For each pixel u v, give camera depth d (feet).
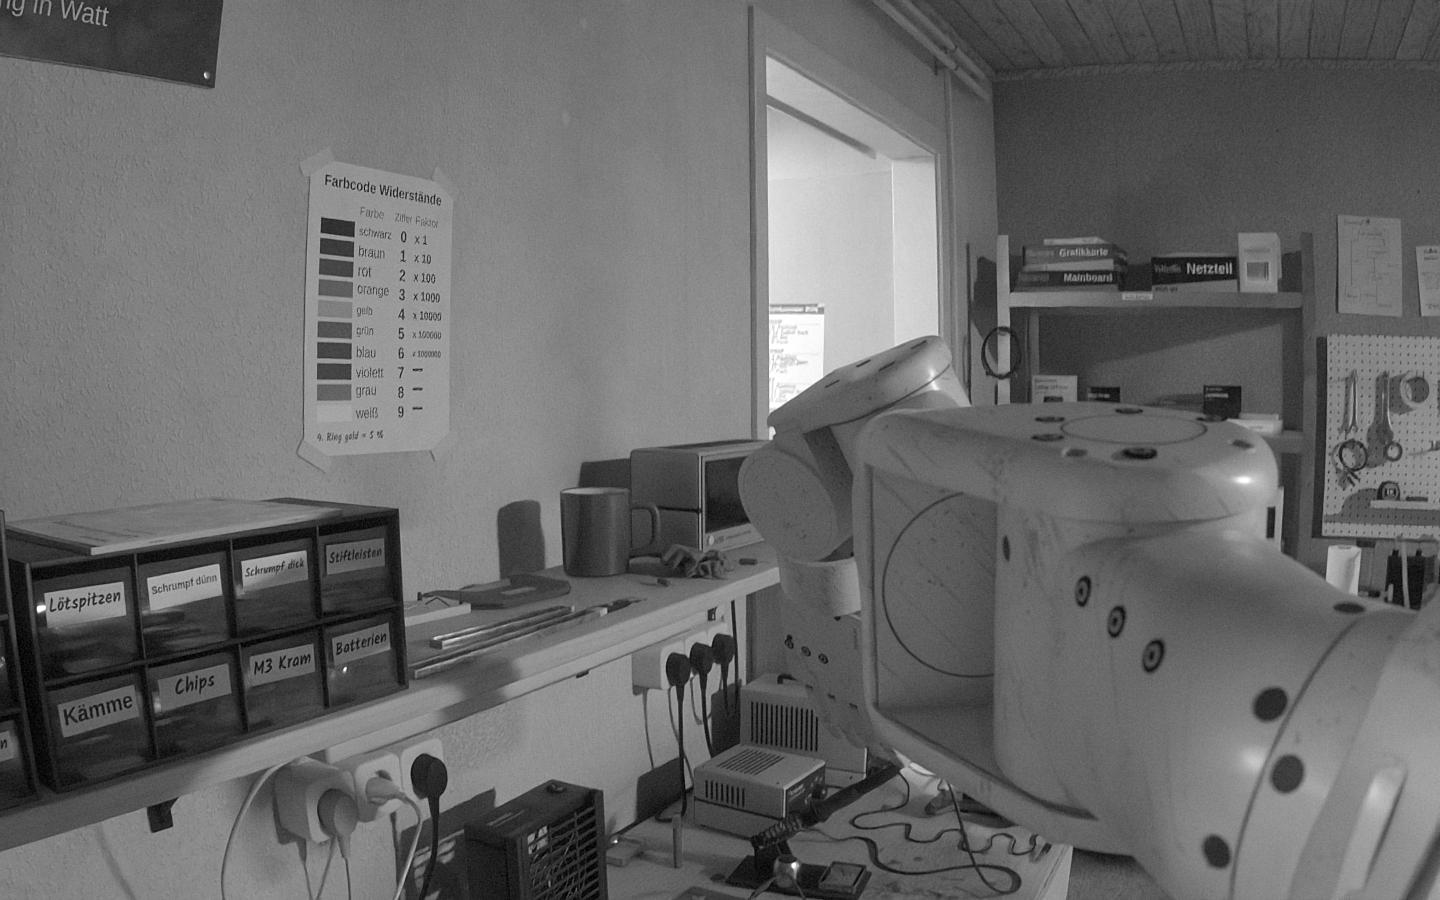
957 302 9.187
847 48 7.016
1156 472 0.859
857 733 2.491
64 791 1.611
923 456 1.076
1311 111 8.882
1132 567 0.828
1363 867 0.495
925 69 8.546
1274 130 9.102
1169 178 9.704
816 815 4.154
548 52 4.189
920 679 1.225
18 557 1.614
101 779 1.688
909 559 1.196
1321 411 9.109
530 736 4.250
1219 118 9.377
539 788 3.808
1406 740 0.498
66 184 2.378
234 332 2.939
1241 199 9.352
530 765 4.250
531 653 2.822
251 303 2.990
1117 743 0.772
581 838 3.815
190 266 2.778
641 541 4.397
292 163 3.087
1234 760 0.613
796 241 9.670
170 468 2.752
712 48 5.380
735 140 5.632
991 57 9.939
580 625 3.154
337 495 3.335
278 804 3.079
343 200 3.286
